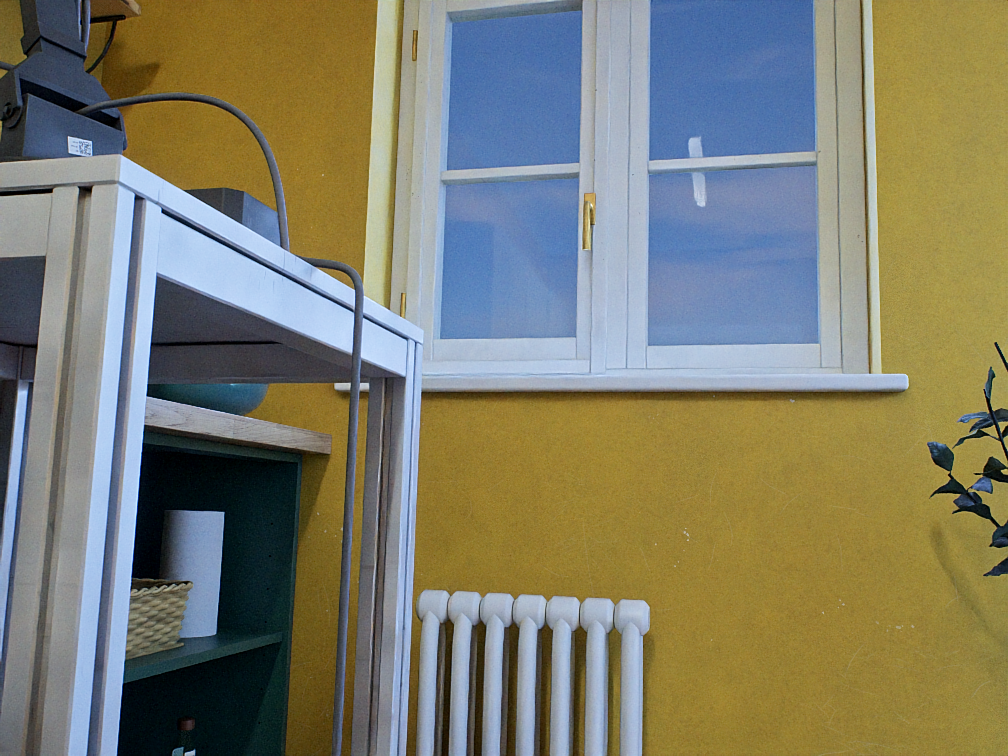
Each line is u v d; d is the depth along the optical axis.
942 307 1.697
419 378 0.939
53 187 0.502
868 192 1.862
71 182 0.497
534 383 1.815
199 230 0.572
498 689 1.656
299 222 2.021
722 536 1.729
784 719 1.661
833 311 1.898
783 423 1.732
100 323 0.481
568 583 1.781
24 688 0.462
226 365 0.959
